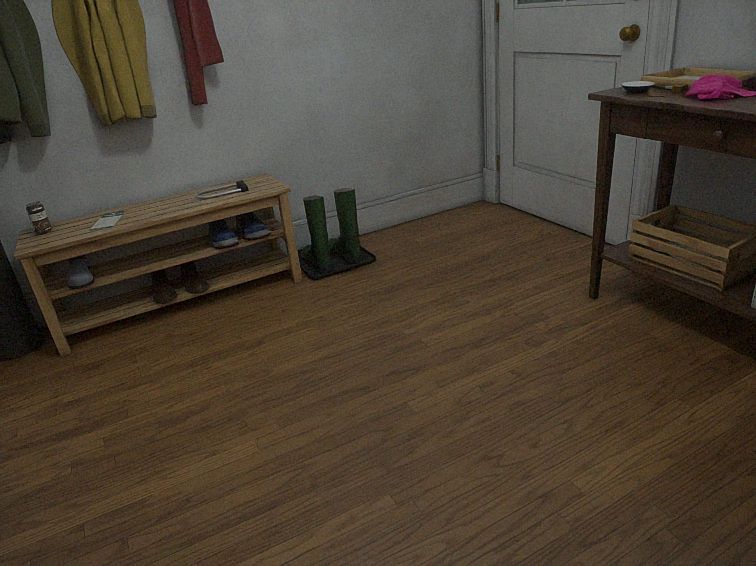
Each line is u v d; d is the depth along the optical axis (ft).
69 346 7.416
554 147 9.162
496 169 10.624
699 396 5.396
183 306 8.271
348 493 4.777
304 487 4.886
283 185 8.085
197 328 7.632
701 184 7.015
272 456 5.271
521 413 5.460
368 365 6.453
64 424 6.004
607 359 6.089
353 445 5.299
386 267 8.778
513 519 4.366
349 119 9.272
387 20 8.953
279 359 6.748
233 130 8.453
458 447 5.136
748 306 5.552
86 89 7.313
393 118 9.645
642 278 7.635
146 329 7.750
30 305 7.926
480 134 10.629
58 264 7.964
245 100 8.374
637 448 4.886
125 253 8.357
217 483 5.025
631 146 7.799
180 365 6.842
